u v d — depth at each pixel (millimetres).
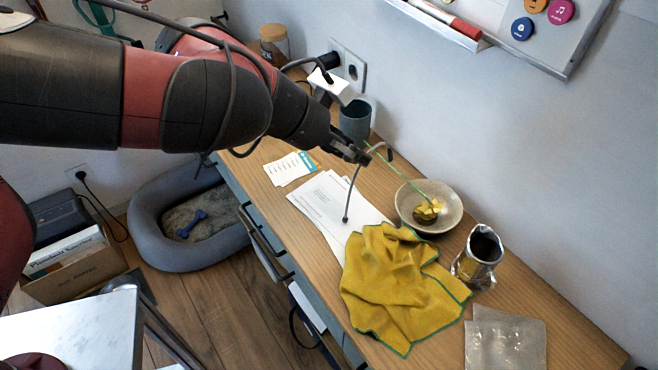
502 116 596
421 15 575
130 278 1507
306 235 729
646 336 559
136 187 1719
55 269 1438
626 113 448
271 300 1498
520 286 667
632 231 506
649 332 552
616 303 576
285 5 1014
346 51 858
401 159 863
